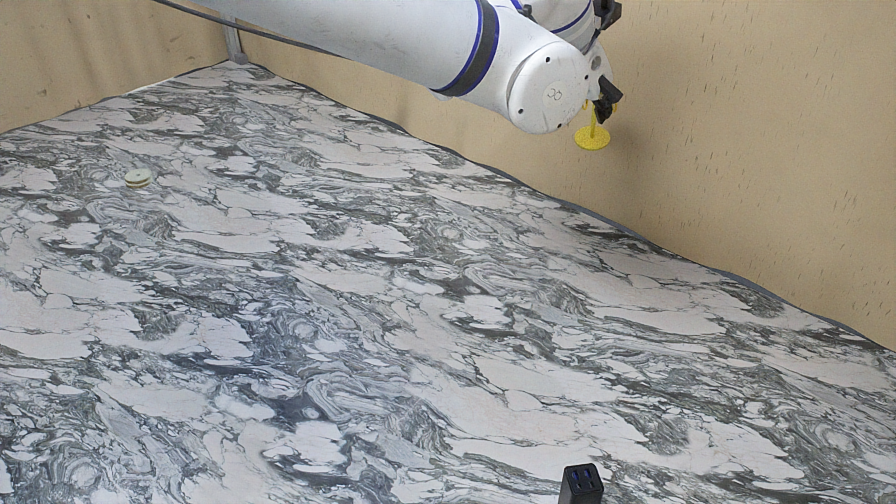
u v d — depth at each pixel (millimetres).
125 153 1524
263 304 1119
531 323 1086
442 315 1100
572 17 826
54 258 1214
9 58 1542
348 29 554
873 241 995
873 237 992
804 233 1058
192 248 1241
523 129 689
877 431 919
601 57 921
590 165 1295
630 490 844
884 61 872
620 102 1179
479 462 876
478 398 961
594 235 1281
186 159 1504
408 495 837
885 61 871
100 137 1584
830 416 939
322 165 1486
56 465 868
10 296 1131
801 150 1008
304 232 1283
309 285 1158
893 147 913
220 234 1276
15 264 1200
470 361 1018
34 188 1403
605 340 1056
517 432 914
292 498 832
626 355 1030
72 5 1607
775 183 1063
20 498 830
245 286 1155
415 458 880
